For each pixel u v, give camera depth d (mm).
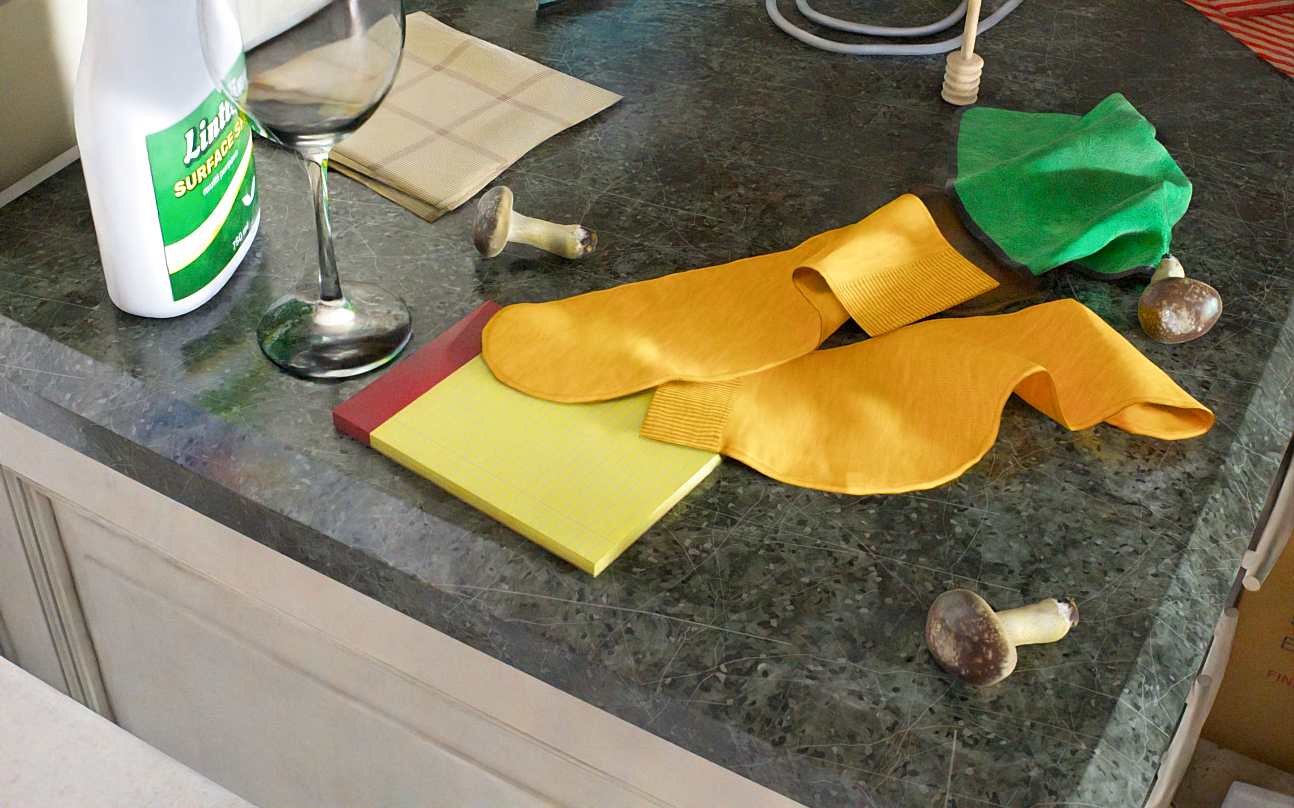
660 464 663
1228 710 1671
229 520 687
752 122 889
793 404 703
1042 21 1000
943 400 700
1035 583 629
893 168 858
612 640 610
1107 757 568
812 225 813
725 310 753
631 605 614
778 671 591
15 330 730
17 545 841
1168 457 689
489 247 762
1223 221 833
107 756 621
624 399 693
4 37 763
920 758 567
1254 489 689
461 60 917
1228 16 1012
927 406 702
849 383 714
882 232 783
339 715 761
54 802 603
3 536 852
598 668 609
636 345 722
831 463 675
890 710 579
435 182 822
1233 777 1674
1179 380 729
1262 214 840
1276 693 1626
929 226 797
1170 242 815
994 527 652
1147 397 689
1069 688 589
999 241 796
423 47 927
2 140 787
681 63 937
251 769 846
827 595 621
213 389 700
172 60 672
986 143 877
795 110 901
